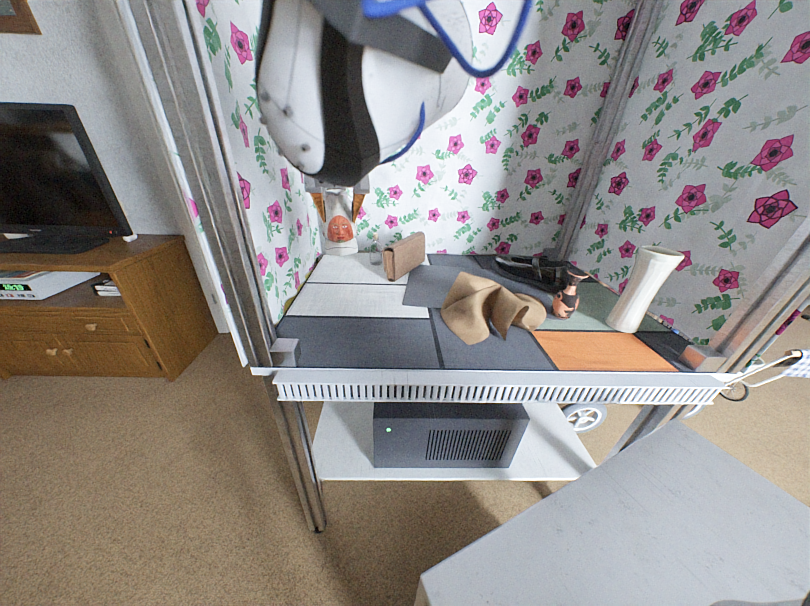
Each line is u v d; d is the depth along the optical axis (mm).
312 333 555
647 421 616
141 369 1285
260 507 886
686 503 314
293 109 163
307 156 185
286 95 159
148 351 1230
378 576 753
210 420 1155
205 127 290
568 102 777
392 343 535
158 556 773
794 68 434
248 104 468
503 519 879
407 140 224
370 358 496
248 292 392
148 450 1035
